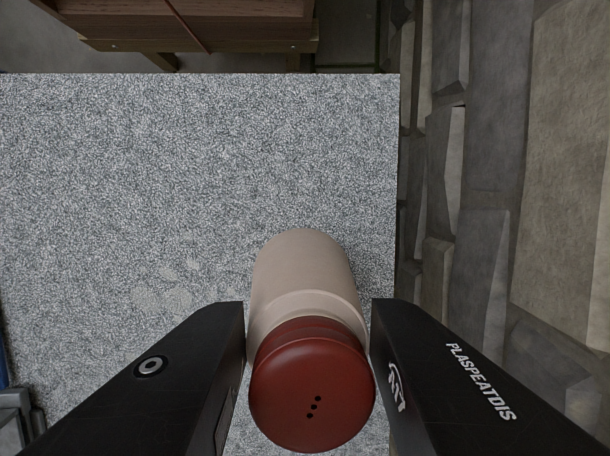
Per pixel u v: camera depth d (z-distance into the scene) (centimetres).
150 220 18.2
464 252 51.7
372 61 99.0
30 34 91.6
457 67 53.0
